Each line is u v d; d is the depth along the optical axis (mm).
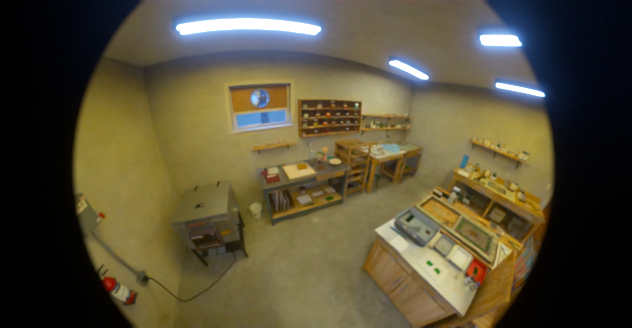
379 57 1795
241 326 883
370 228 2151
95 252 309
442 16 508
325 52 1826
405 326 838
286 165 2399
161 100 1256
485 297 389
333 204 2717
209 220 1176
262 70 1724
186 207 1257
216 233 1210
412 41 1035
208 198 1435
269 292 1272
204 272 1339
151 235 984
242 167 2190
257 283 1353
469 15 374
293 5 691
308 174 2097
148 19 364
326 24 988
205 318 856
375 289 1280
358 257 1702
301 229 2171
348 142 2652
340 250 1820
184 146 1650
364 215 2426
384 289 1152
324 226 2230
